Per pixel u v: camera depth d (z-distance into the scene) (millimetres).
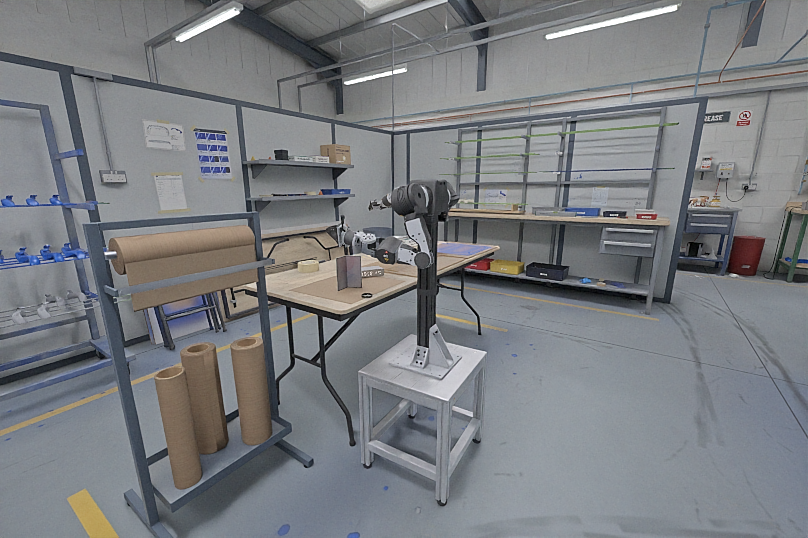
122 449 1699
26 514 1363
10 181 2178
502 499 1414
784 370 2374
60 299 2177
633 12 4435
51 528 1306
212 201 3198
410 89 7842
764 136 4827
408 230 1235
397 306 3695
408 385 1363
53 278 2397
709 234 5355
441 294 4093
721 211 4709
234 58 6914
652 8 4327
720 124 5050
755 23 4671
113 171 2549
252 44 7171
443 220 1441
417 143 5037
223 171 3240
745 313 3424
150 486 1242
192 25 4712
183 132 2925
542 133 4088
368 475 1536
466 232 4877
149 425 1869
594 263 4047
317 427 1845
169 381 1175
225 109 3184
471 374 1476
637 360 2524
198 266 1237
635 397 2085
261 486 1483
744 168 4999
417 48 7558
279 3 6507
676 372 2359
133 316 2811
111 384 2263
